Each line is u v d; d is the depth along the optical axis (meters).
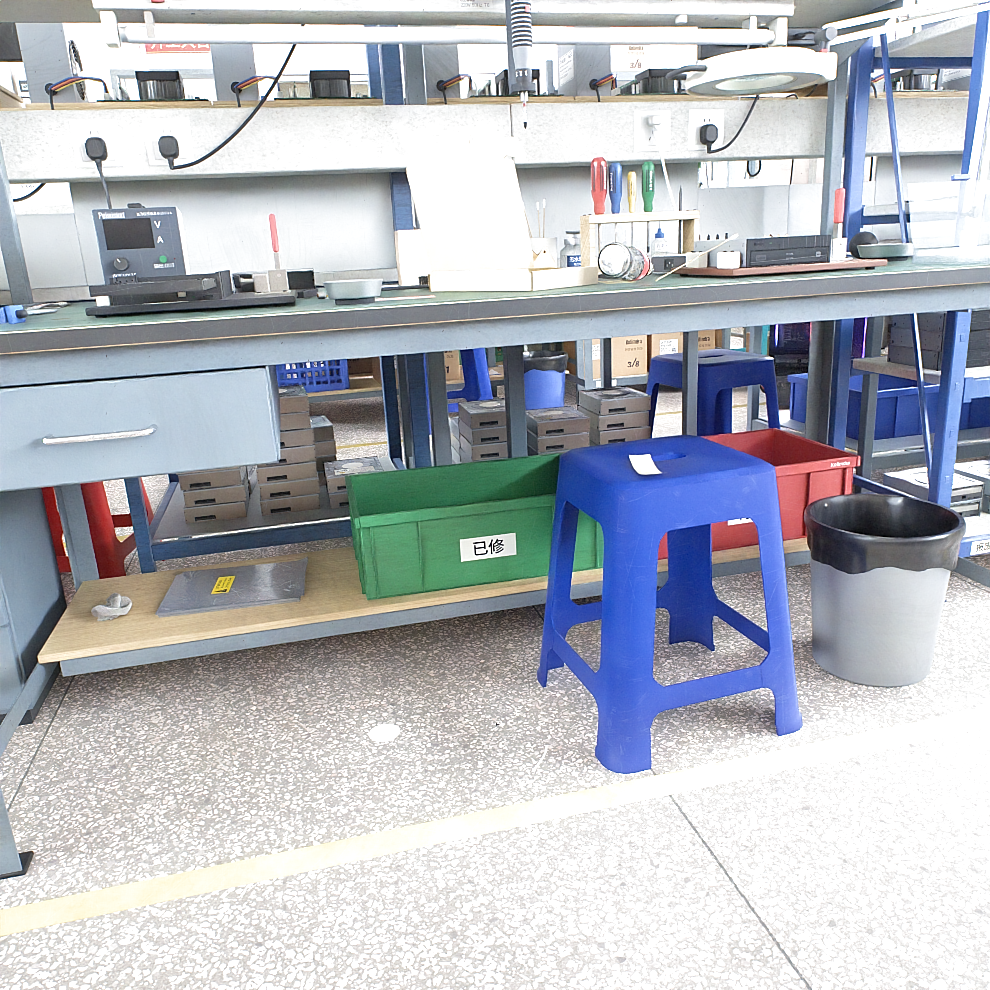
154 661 1.490
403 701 1.581
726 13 1.585
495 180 1.150
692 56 6.831
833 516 1.669
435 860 1.166
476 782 1.331
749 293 1.185
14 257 1.569
